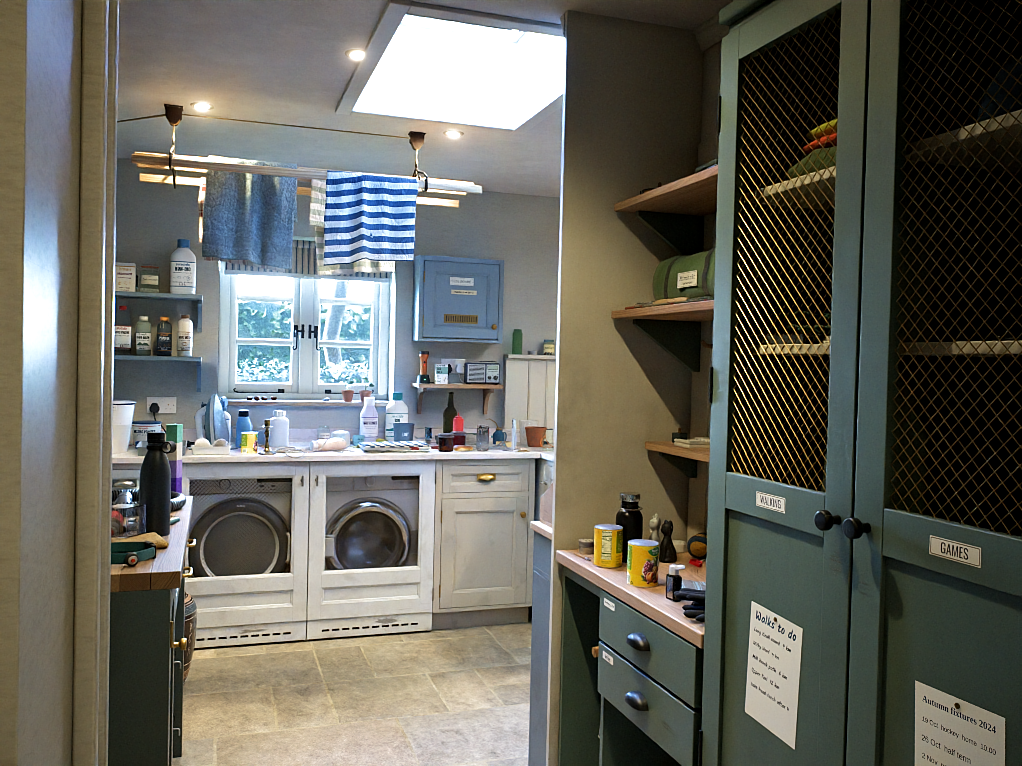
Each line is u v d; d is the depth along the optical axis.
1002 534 1.097
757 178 1.621
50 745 0.411
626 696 2.014
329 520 4.303
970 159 1.336
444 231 5.103
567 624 2.504
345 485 4.395
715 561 1.711
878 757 1.295
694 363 2.577
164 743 1.998
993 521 1.425
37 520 0.371
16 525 0.338
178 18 2.624
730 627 1.672
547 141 3.979
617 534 2.301
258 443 4.652
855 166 1.353
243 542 4.177
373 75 3.536
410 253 3.685
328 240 3.581
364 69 2.998
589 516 2.555
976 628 1.135
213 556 4.135
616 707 2.121
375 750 3.117
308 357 5.043
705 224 2.569
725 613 1.689
